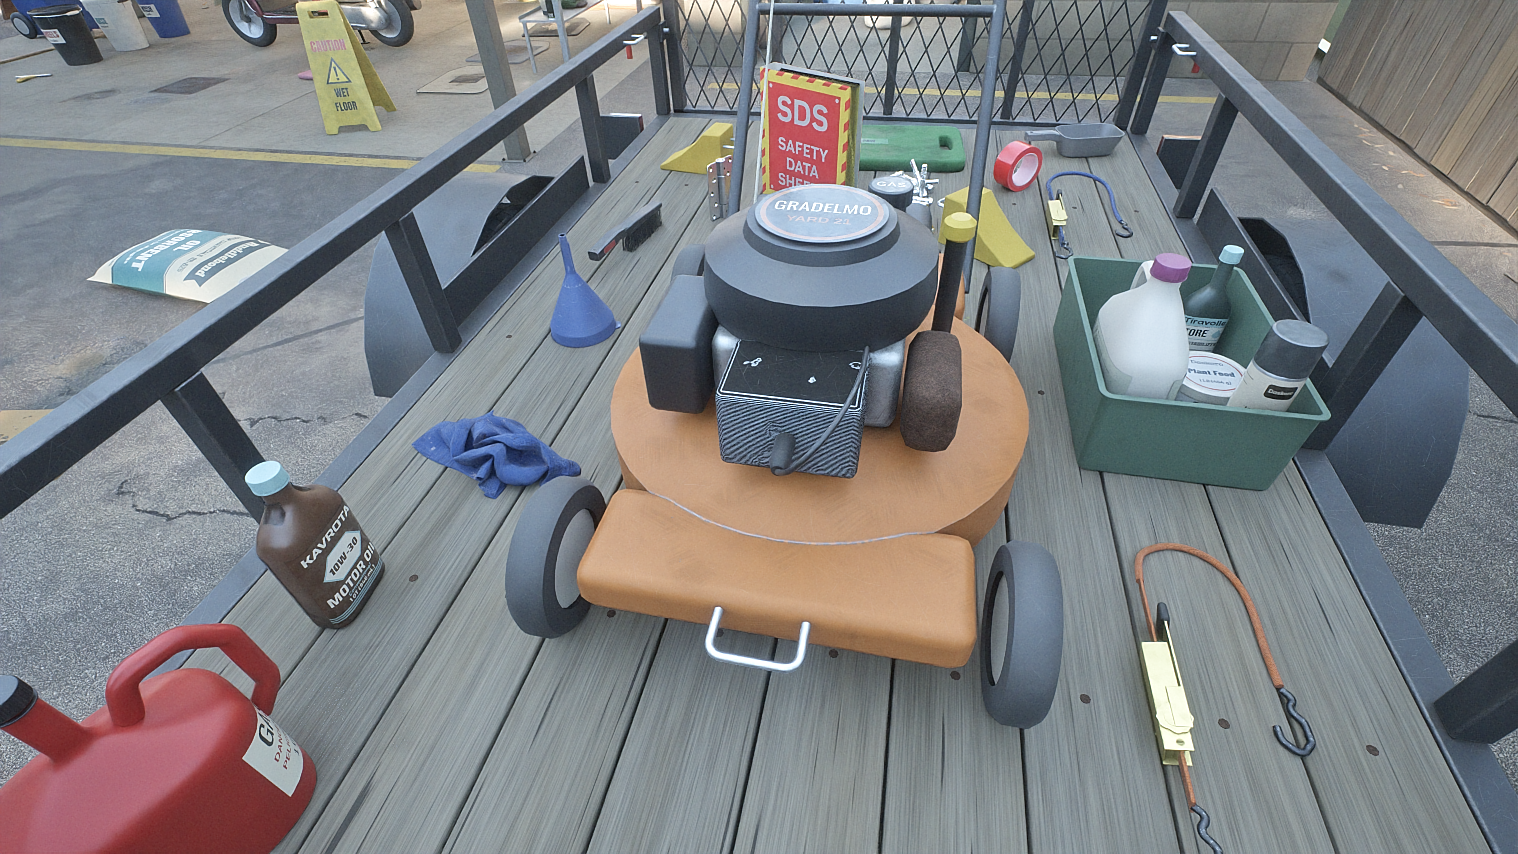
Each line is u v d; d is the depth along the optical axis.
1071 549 0.924
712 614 0.695
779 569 0.716
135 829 0.559
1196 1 3.847
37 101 4.550
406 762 0.744
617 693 0.794
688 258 1.174
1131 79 1.981
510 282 1.508
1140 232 1.579
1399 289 0.881
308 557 0.789
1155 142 3.373
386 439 1.135
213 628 0.623
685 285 0.839
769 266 0.734
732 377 0.708
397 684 0.813
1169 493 0.992
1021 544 0.719
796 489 0.767
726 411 0.701
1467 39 2.874
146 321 2.450
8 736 1.332
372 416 2.015
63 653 1.464
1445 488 1.674
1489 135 2.704
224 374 2.195
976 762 0.724
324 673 0.825
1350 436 1.123
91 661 1.447
